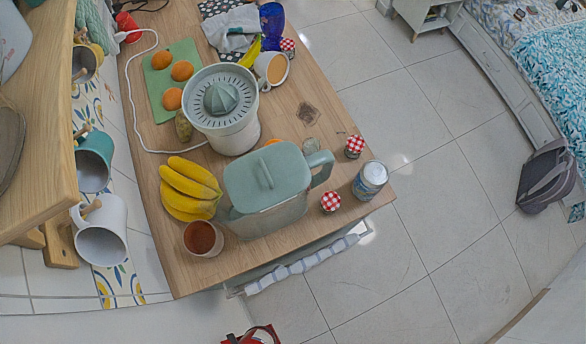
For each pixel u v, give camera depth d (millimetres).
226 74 668
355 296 1423
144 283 538
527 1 1574
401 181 1636
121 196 609
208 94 599
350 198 732
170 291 646
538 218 1539
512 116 1802
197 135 792
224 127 588
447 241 1512
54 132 178
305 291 1435
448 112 1798
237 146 714
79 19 497
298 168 498
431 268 1463
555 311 1034
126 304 430
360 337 1346
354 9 2119
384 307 1399
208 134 620
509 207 1571
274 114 813
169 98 788
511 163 1674
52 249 289
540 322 1055
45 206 159
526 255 1460
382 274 1460
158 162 765
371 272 1465
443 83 1880
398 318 1375
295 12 2098
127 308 443
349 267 1476
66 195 163
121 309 423
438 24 1899
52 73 199
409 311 1386
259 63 779
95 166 448
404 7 1852
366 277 1456
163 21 958
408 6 1808
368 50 1966
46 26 225
